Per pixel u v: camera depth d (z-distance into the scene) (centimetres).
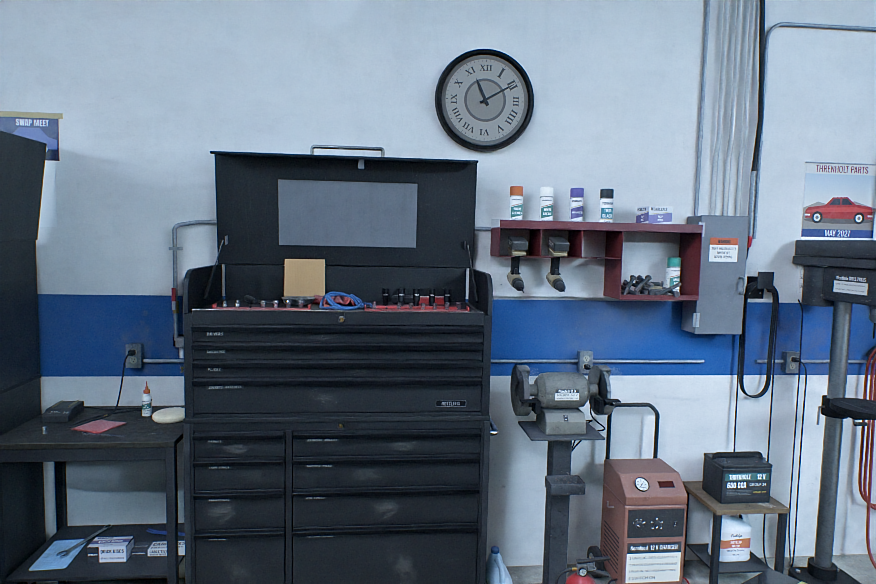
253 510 240.3
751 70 300.0
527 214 299.0
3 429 251.8
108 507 290.6
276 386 237.0
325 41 282.2
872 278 266.3
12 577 241.2
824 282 294.8
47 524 288.3
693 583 301.9
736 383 318.2
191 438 235.4
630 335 309.9
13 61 269.4
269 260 282.6
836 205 314.8
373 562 247.2
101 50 272.7
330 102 284.8
